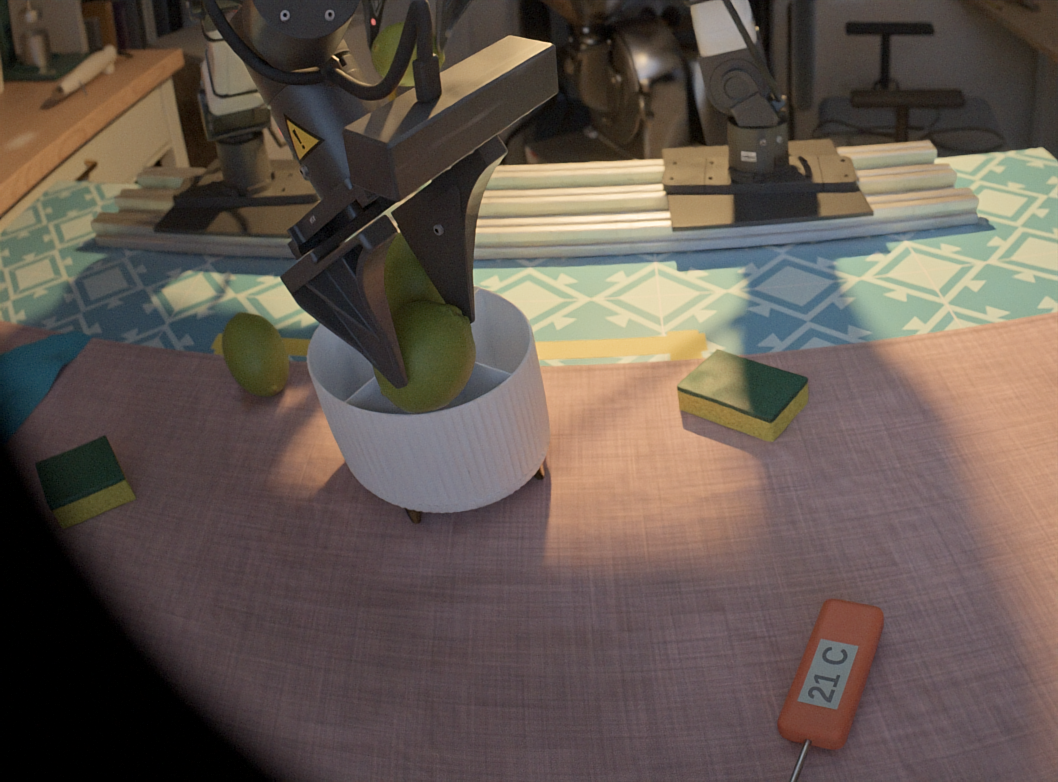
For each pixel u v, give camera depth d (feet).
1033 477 1.783
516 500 1.585
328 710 0.896
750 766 1.011
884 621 1.368
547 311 2.354
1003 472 1.803
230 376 1.737
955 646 1.305
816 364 2.210
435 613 1.216
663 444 1.846
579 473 1.708
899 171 3.229
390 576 1.276
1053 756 1.037
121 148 3.641
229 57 2.030
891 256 2.809
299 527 1.322
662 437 1.871
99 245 2.141
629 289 2.521
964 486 1.759
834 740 1.038
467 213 1.416
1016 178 3.421
